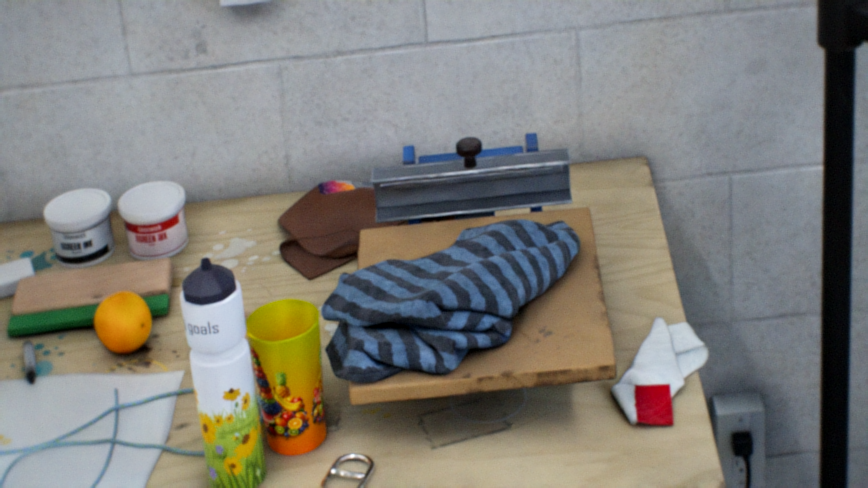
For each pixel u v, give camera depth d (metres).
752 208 2.335
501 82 2.260
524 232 1.875
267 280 2.124
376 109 2.276
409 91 2.265
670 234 2.350
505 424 1.810
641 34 2.233
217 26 2.228
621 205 2.188
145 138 2.292
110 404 1.924
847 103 2.032
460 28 2.230
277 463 1.795
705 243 2.356
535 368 1.723
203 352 1.692
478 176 1.992
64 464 1.835
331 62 2.249
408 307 1.745
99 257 2.206
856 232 2.349
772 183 2.320
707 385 2.447
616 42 2.238
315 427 1.800
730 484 2.460
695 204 2.332
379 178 1.996
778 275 2.376
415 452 1.785
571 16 2.223
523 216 1.993
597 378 1.722
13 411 1.933
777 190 2.324
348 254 2.139
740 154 2.302
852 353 2.426
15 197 2.327
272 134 2.290
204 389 1.710
